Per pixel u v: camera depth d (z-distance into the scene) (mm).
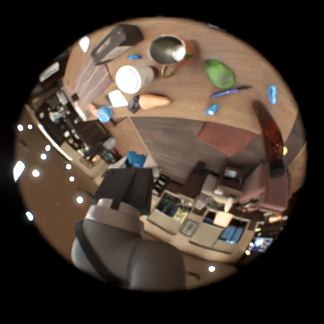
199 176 2101
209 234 2368
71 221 983
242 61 81
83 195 2579
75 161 4491
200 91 233
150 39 124
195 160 2154
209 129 613
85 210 1827
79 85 478
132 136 2912
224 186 1227
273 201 505
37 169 1012
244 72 105
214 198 2082
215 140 653
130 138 3115
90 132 3157
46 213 530
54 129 2892
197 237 2438
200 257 1714
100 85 399
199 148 1770
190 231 2632
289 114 69
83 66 278
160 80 263
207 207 2914
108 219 71
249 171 1361
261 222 1450
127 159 225
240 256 986
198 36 76
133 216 89
